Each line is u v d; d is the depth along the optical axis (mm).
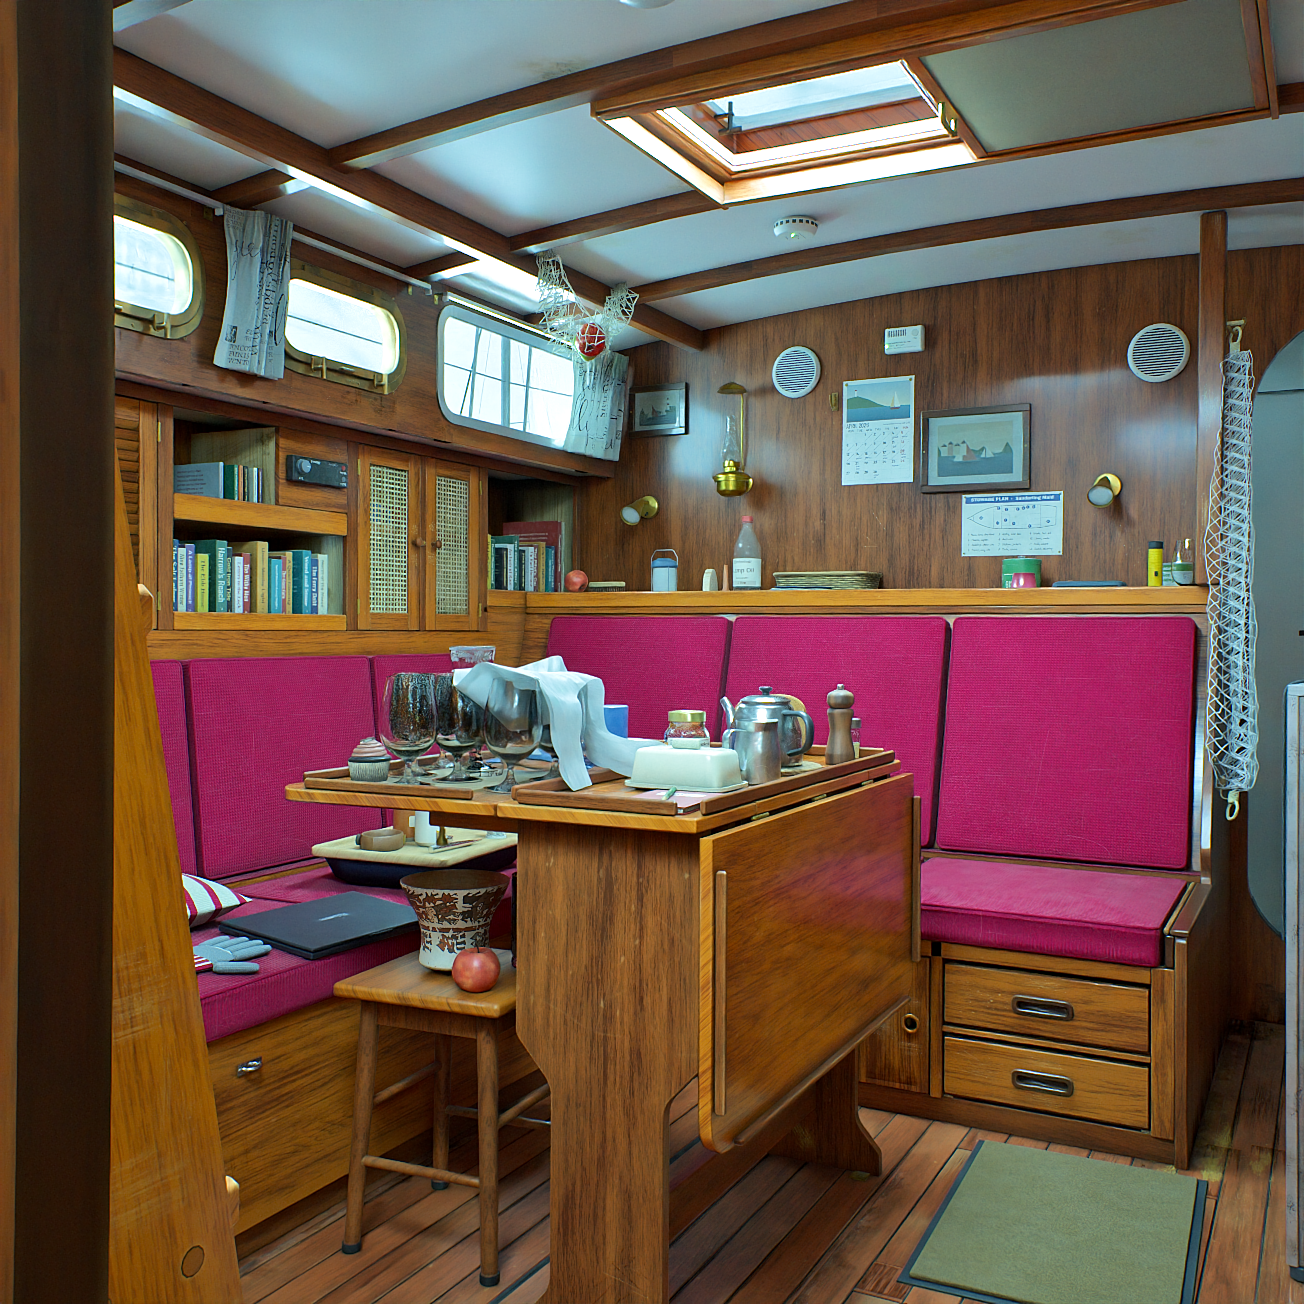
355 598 3228
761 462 3900
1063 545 3495
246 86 2243
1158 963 2392
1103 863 2971
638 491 4094
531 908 1766
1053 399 3506
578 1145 1733
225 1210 515
